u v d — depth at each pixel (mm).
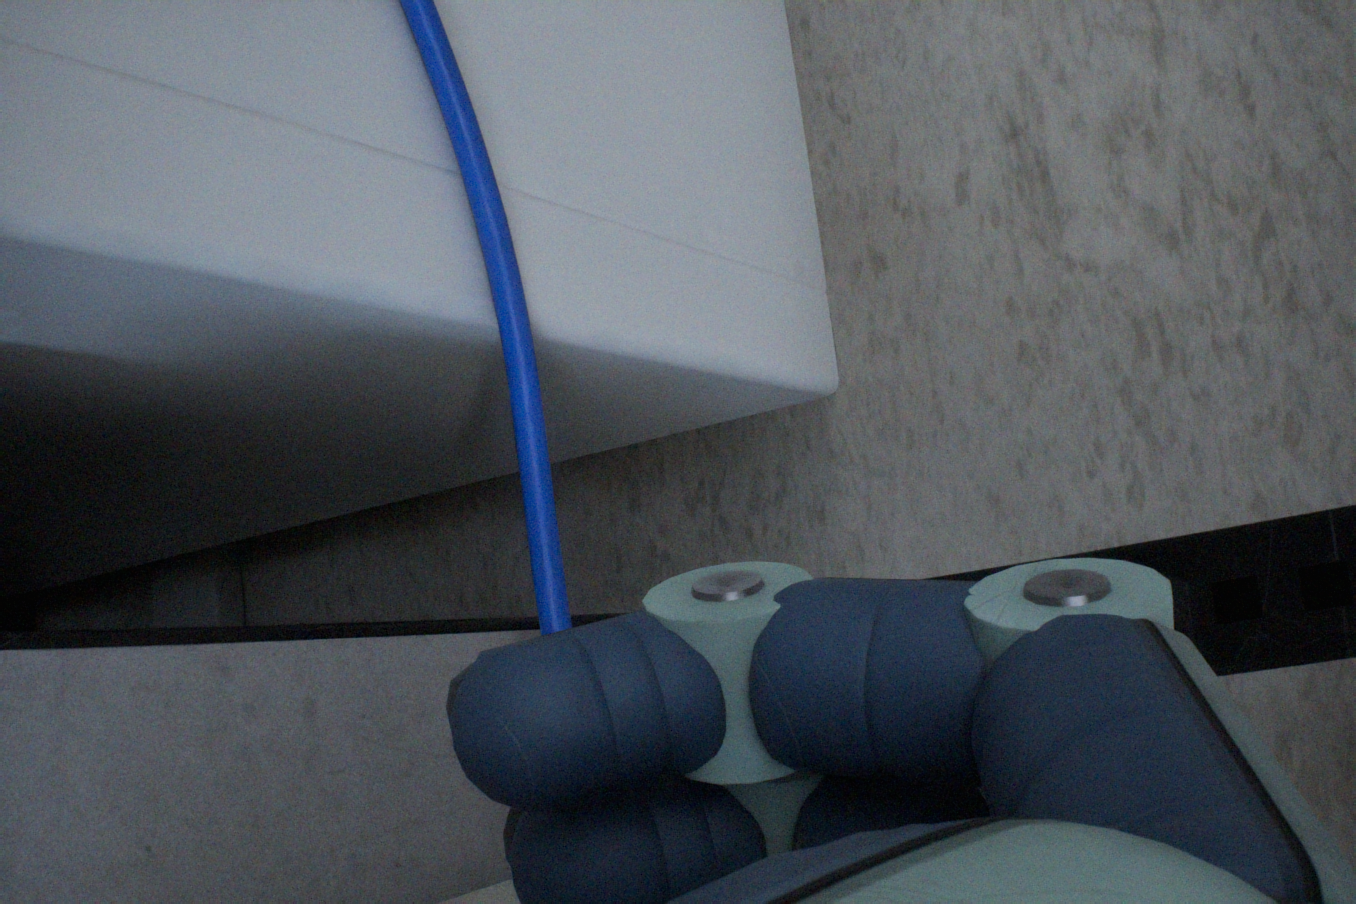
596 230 396
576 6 408
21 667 269
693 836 96
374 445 489
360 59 328
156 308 302
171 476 498
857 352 606
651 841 95
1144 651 73
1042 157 563
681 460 654
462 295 344
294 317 324
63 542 623
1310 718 490
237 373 368
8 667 266
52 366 335
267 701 320
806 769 91
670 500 656
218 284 292
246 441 455
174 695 299
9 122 244
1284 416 503
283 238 298
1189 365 524
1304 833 54
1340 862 53
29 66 249
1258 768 60
